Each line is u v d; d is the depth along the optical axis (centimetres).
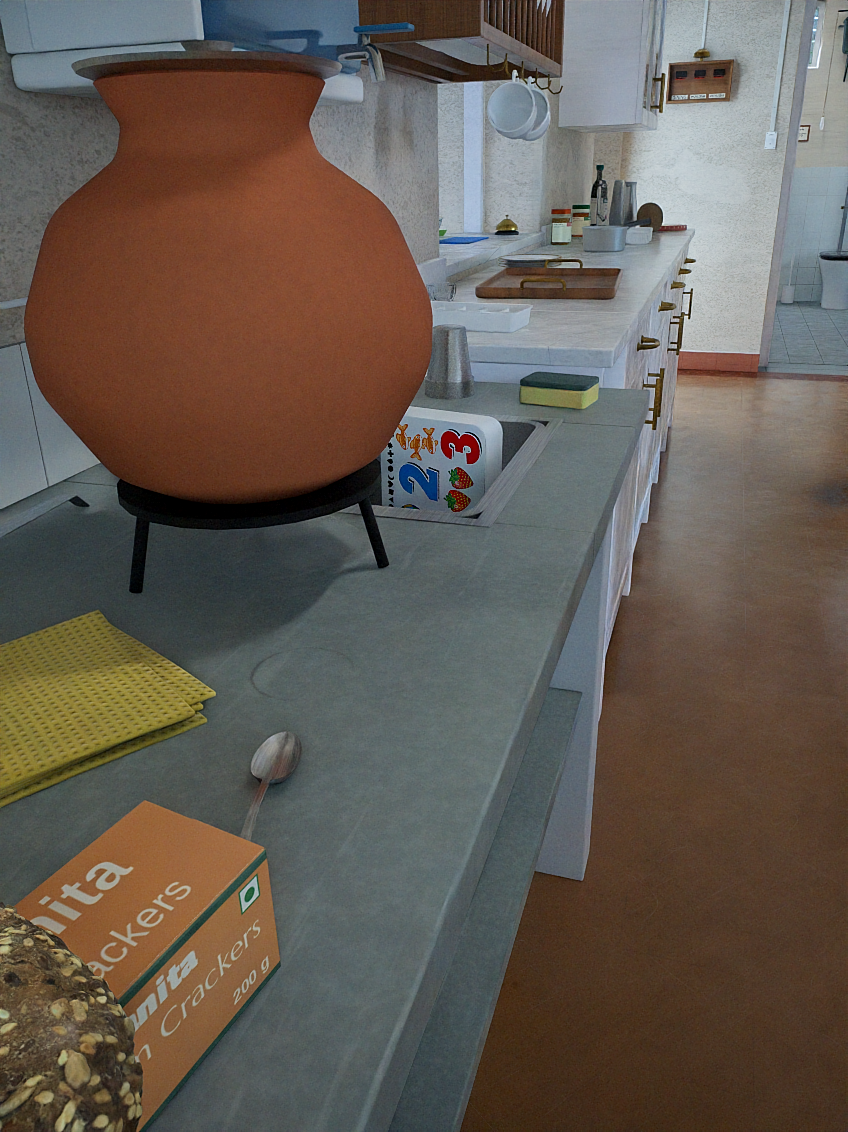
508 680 55.2
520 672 56.1
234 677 56.2
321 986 34.7
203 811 44.4
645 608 251.8
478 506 83.7
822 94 746.1
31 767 46.1
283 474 60.6
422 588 67.7
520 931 145.8
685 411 454.0
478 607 64.5
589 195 416.5
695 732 196.1
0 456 84.8
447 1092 79.7
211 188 54.3
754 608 250.4
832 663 222.0
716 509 323.3
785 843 163.4
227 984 32.0
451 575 69.8
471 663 57.2
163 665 56.1
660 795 176.6
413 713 52.0
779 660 223.8
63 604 66.4
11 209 83.6
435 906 38.3
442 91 305.3
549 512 82.2
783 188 511.2
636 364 201.1
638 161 513.9
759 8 468.0
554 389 118.0
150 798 45.4
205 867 31.8
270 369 54.4
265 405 55.4
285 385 55.2
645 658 226.1
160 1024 28.9
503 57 161.2
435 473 108.8
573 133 359.5
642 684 214.7
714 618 245.4
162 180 54.9
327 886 39.5
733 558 282.6
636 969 138.4
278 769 47.2
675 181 511.9
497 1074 122.8
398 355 60.1
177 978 29.3
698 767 184.6
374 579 69.4
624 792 177.7
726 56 480.8
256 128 56.9
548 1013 131.5
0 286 83.3
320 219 55.7
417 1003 34.8
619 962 139.7
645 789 178.4
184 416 55.2
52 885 31.3
